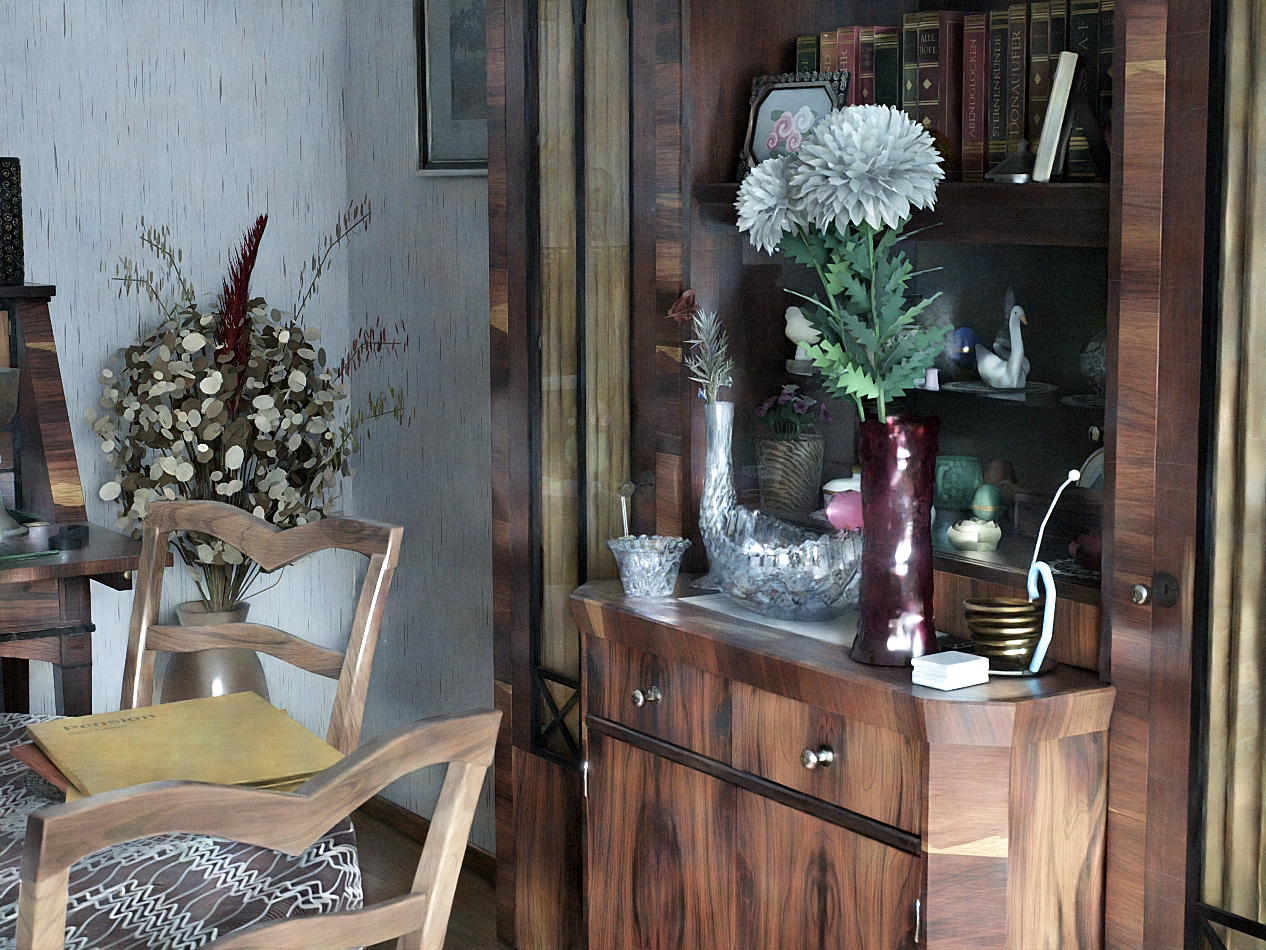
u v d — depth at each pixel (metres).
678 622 2.853
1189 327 2.362
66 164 4.783
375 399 5.080
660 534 3.249
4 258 4.468
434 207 4.775
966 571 2.734
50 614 4.372
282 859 2.204
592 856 3.078
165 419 4.477
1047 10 2.723
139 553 4.006
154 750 2.315
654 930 2.957
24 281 4.761
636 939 2.997
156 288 4.509
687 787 2.865
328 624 5.221
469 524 4.743
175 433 4.747
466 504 4.748
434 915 1.896
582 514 3.434
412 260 4.878
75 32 4.763
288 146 5.045
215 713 2.453
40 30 4.724
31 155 4.741
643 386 3.261
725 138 3.178
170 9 4.868
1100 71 2.651
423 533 4.926
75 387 4.844
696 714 2.836
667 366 3.202
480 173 4.537
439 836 1.881
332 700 5.247
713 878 2.830
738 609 2.926
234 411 4.812
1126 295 2.434
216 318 4.565
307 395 4.652
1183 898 2.427
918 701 2.437
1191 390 2.365
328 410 4.738
